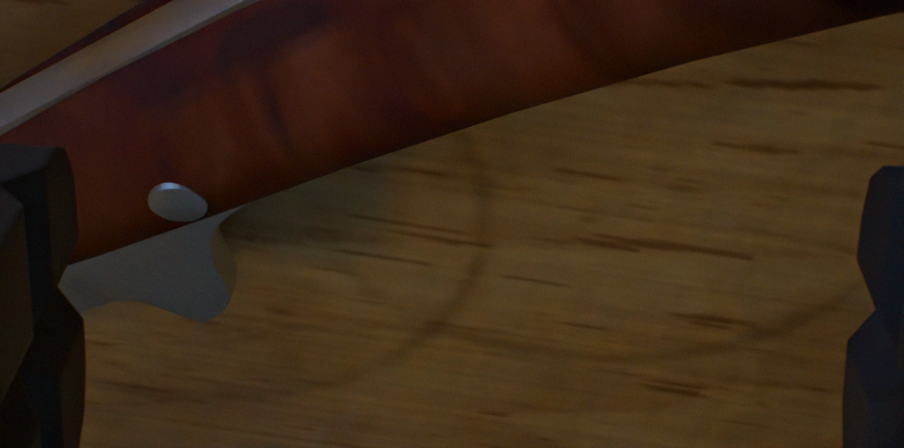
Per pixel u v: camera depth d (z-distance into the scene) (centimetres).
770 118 16.0
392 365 18.7
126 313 18.3
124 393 19.2
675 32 12.5
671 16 12.4
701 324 18.0
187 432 19.7
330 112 13.5
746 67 15.6
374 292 17.9
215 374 18.9
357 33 13.1
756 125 16.0
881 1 12.2
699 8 12.3
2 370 8.5
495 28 12.8
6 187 9.1
